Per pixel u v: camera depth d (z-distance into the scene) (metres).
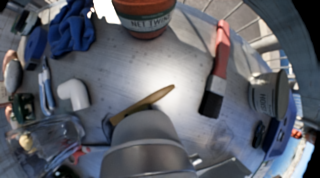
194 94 0.163
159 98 0.161
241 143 0.173
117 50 0.158
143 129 0.084
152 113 0.104
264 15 0.059
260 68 0.154
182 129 0.170
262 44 0.195
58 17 0.123
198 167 0.179
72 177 0.164
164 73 0.161
